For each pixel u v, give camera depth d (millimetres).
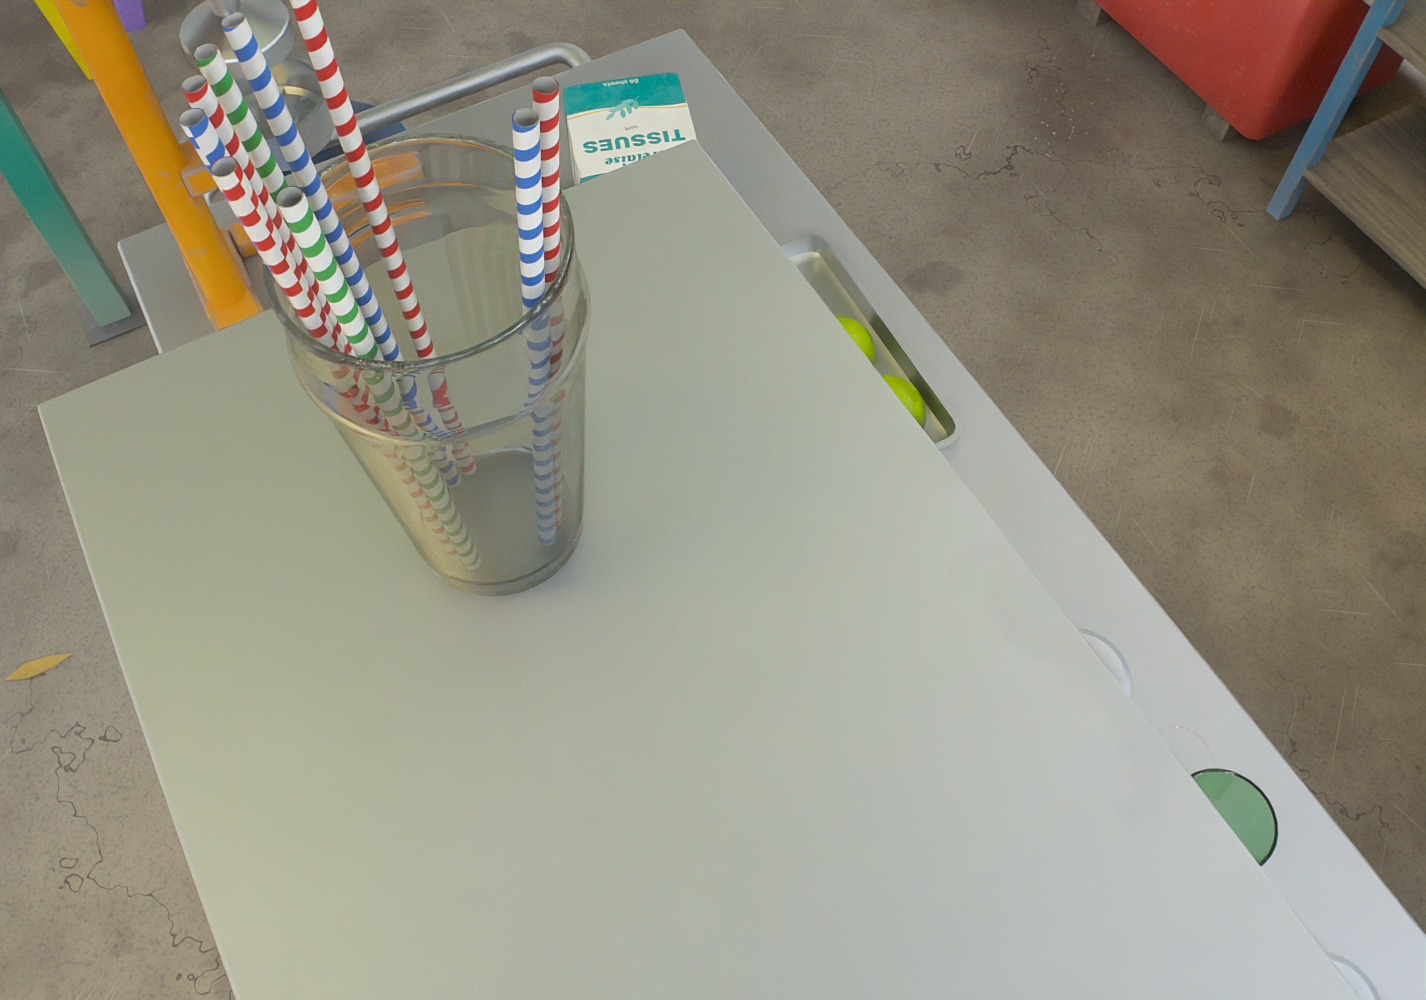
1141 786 403
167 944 1687
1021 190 2425
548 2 2720
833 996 370
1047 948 377
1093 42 2655
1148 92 2574
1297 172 2286
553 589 441
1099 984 371
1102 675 424
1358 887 888
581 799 401
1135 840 394
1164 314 2265
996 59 2624
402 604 438
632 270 517
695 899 385
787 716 416
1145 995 370
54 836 1763
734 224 531
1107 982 372
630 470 466
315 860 391
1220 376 2192
